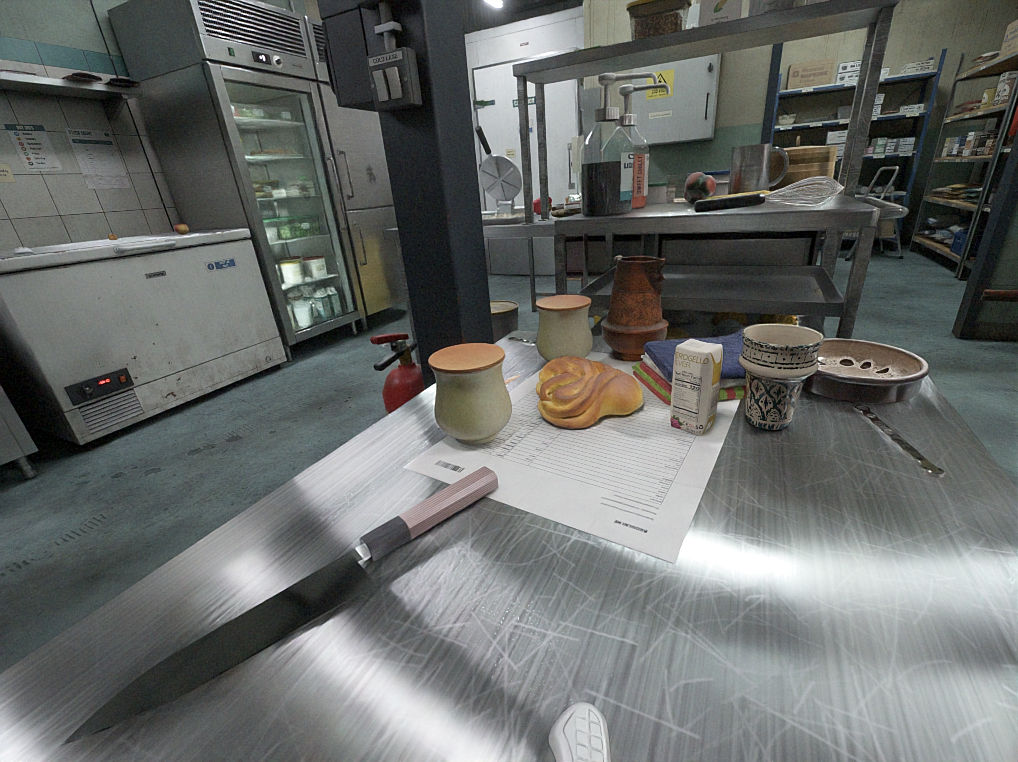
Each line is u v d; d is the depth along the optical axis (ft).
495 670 0.947
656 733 0.820
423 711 0.883
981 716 0.808
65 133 7.919
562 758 0.752
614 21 8.913
